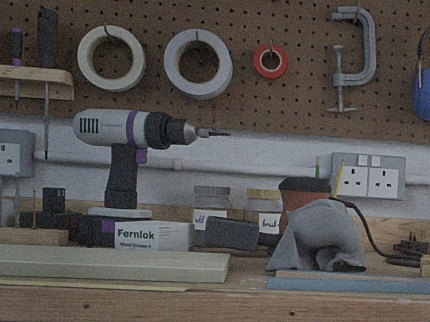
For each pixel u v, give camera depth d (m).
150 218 1.201
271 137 1.339
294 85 1.309
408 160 1.383
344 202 1.167
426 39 1.334
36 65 1.240
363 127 1.337
